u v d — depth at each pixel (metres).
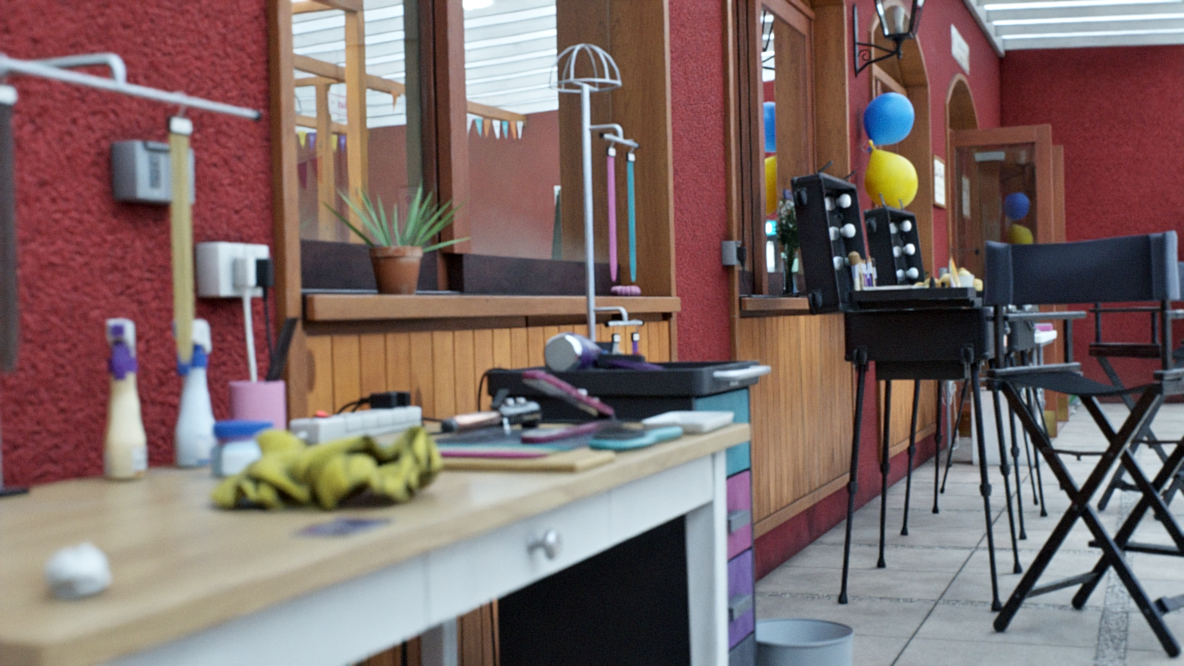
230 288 2.147
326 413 2.442
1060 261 4.090
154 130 2.057
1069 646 4.012
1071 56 13.561
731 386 2.604
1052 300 4.108
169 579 1.041
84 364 1.912
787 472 5.485
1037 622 4.328
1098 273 3.998
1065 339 4.464
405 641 2.533
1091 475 3.980
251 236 2.273
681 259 4.349
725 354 4.774
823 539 5.992
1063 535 4.047
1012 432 5.893
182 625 0.967
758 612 4.577
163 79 2.078
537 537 1.626
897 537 5.993
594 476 1.681
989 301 4.206
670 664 2.474
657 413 2.473
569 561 1.713
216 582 1.024
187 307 1.626
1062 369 4.420
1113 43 13.275
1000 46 13.414
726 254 4.749
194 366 1.859
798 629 3.037
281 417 1.971
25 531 1.310
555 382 2.068
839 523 6.429
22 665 0.855
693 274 4.459
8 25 1.797
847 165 6.674
